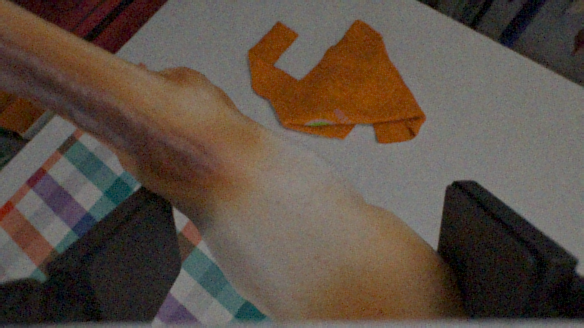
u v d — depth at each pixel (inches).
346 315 2.88
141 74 3.25
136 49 24.31
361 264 2.97
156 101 3.14
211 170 3.21
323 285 2.97
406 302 2.96
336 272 2.97
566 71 49.79
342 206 3.31
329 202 3.32
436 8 32.02
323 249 3.06
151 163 3.03
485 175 19.38
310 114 20.39
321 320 2.91
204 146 3.23
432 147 20.15
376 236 3.10
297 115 20.61
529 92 20.55
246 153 3.43
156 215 3.42
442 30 22.35
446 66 21.58
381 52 21.30
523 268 2.39
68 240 20.64
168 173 3.11
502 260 2.65
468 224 3.20
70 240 20.63
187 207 3.47
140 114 2.92
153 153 2.99
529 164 19.32
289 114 20.78
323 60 22.35
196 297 18.96
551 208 18.53
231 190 3.27
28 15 2.79
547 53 49.44
